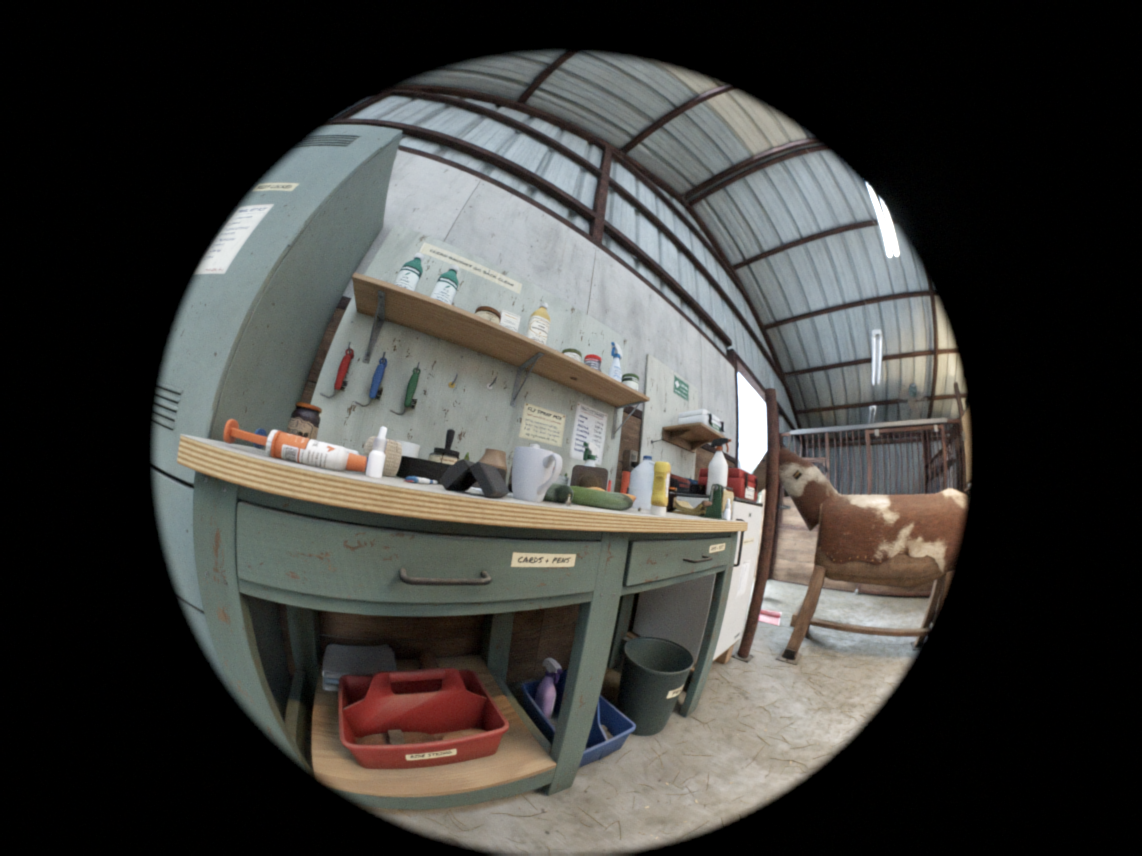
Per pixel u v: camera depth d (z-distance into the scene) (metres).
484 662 0.869
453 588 0.357
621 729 0.687
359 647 0.637
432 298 0.681
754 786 0.303
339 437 0.701
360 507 0.280
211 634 0.126
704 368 2.036
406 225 0.806
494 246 1.031
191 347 0.175
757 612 1.262
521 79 0.837
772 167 1.498
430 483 0.502
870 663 0.705
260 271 0.251
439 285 0.737
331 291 0.594
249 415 0.363
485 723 0.527
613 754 0.609
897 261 1.222
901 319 1.815
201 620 0.149
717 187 2.103
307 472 0.246
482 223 0.996
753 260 2.740
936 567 0.507
